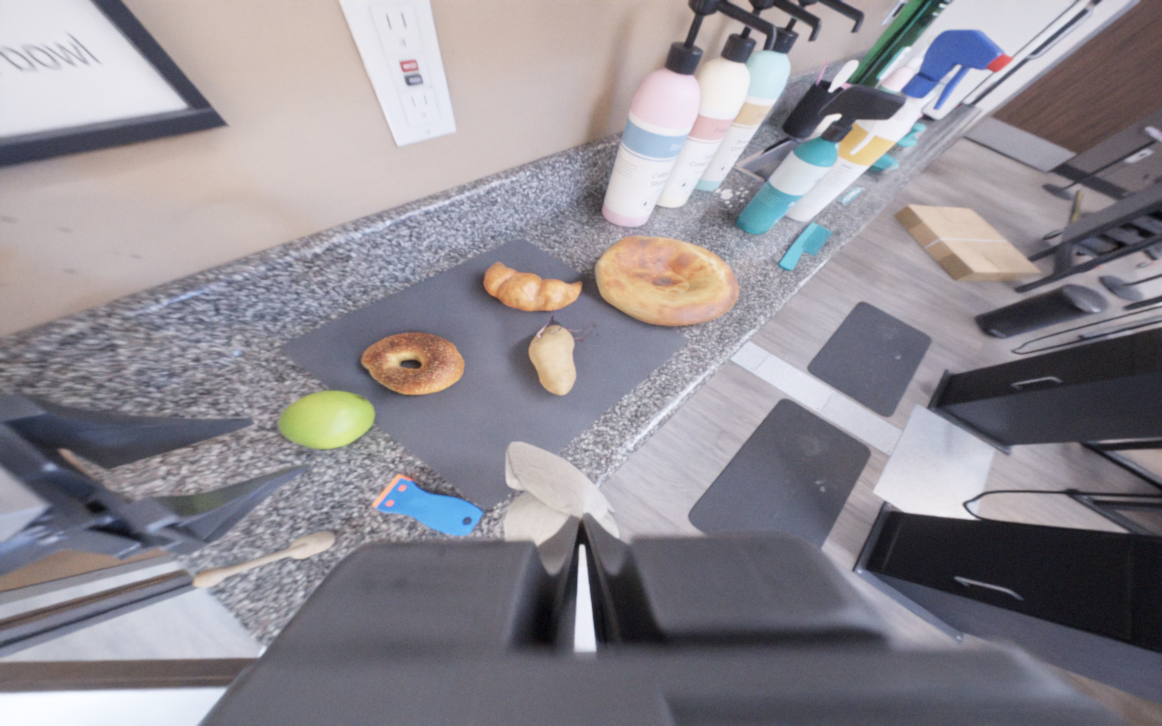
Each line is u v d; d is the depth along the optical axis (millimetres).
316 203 293
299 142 251
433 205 357
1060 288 1688
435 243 400
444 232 396
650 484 1206
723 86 404
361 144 280
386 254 364
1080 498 1447
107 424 183
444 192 368
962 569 961
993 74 892
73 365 251
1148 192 2169
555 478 153
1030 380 1300
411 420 332
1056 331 2077
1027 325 1814
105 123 180
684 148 479
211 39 187
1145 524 1470
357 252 338
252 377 332
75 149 179
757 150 747
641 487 1196
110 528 181
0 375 227
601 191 561
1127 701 1109
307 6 201
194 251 261
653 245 468
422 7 233
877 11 787
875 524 1259
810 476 1317
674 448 1289
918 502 1341
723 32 476
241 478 289
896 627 1106
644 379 404
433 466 314
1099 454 1623
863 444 1431
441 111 298
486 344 388
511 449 198
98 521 147
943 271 2204
